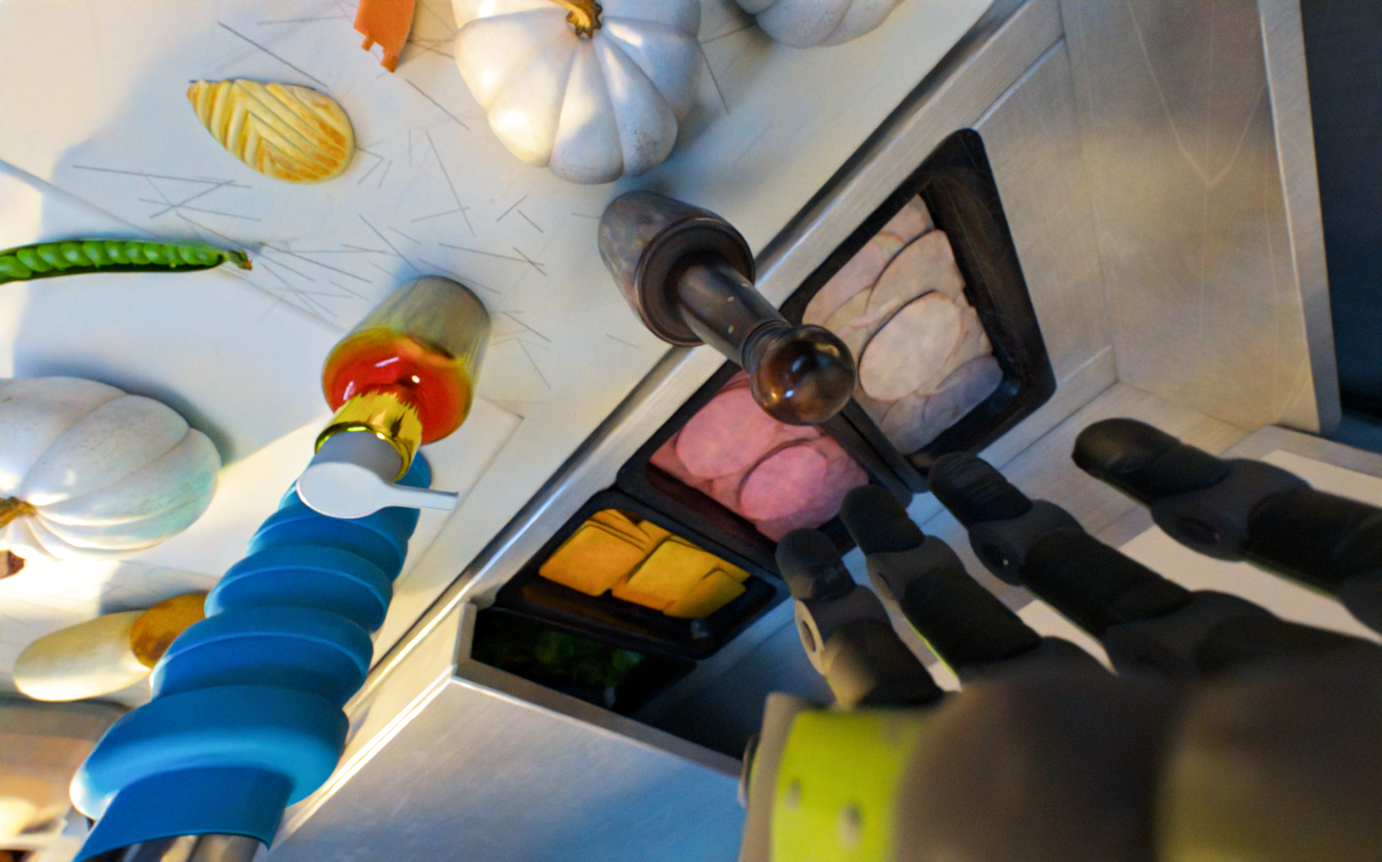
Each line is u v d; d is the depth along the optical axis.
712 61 0.220
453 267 0.244
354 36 0.184
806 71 0.233
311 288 0.232
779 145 0.251
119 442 0.207
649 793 0.449
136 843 0.123
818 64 0.233
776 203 0.269
